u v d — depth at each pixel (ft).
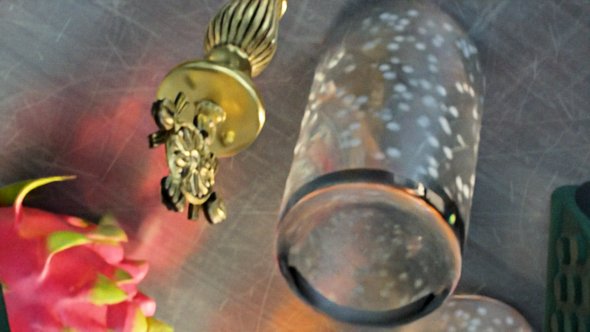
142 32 1.217
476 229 1.292
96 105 1.289
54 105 1.301
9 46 1.262
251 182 1.314
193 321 1.475
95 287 1.208
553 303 0.326
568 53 1.132
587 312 0.290
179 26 1.203
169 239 1.394
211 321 1.468
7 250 1.207
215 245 1.385
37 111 1.312
